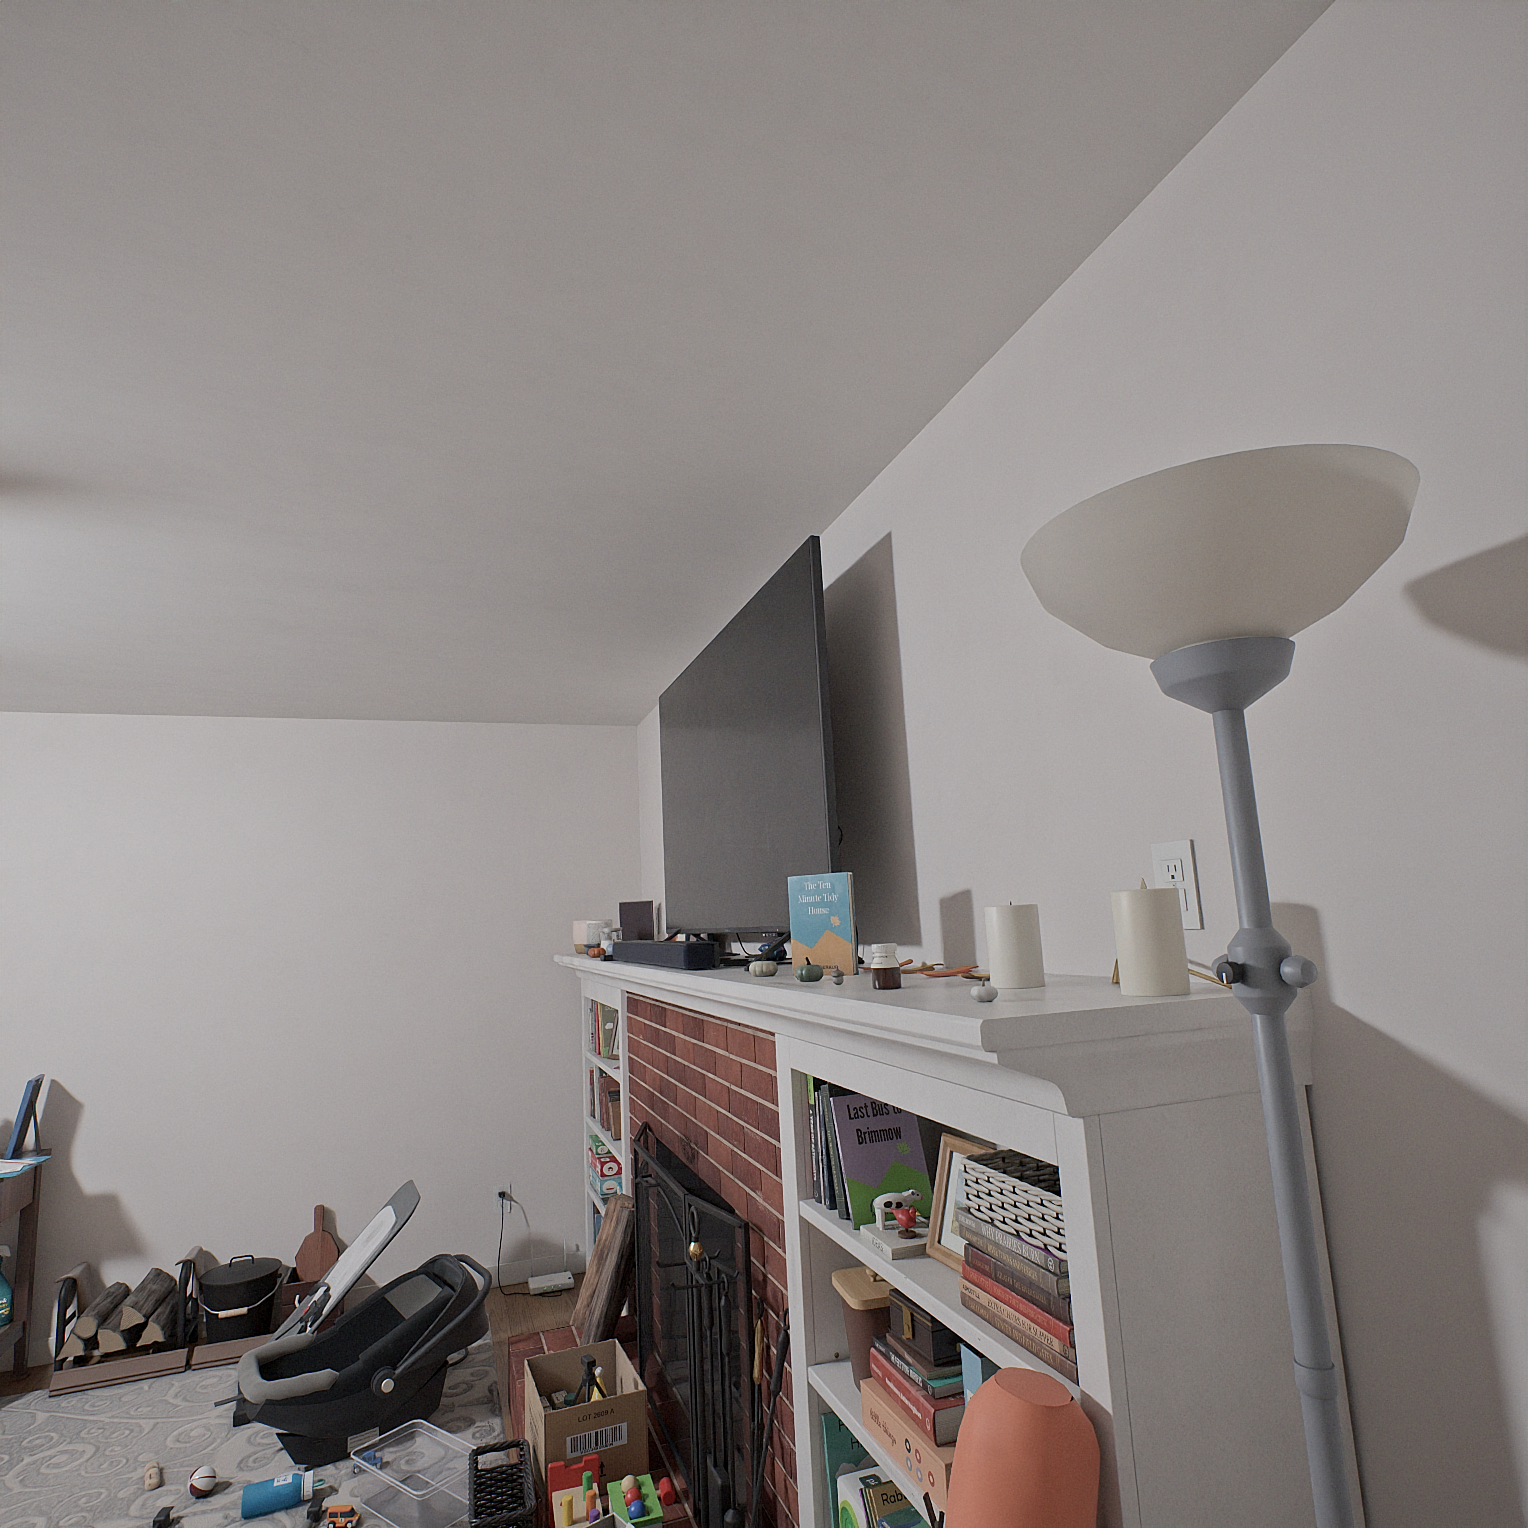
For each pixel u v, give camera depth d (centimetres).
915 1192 146.9
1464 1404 88.5
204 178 118.5
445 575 253.0
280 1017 384.6
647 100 110.4
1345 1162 100.2
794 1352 168.1
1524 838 84.0
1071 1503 84.9
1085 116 115.7
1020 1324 107.3
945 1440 126.0
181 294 139.3
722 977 180.4
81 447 180.0
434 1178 393.3
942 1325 133.7
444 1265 314.6
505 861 424.5
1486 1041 86.9
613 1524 181.7
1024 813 155.3
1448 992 90.2
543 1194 406.2
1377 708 97.2
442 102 109.4
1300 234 106.2
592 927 395.8
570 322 150.1
